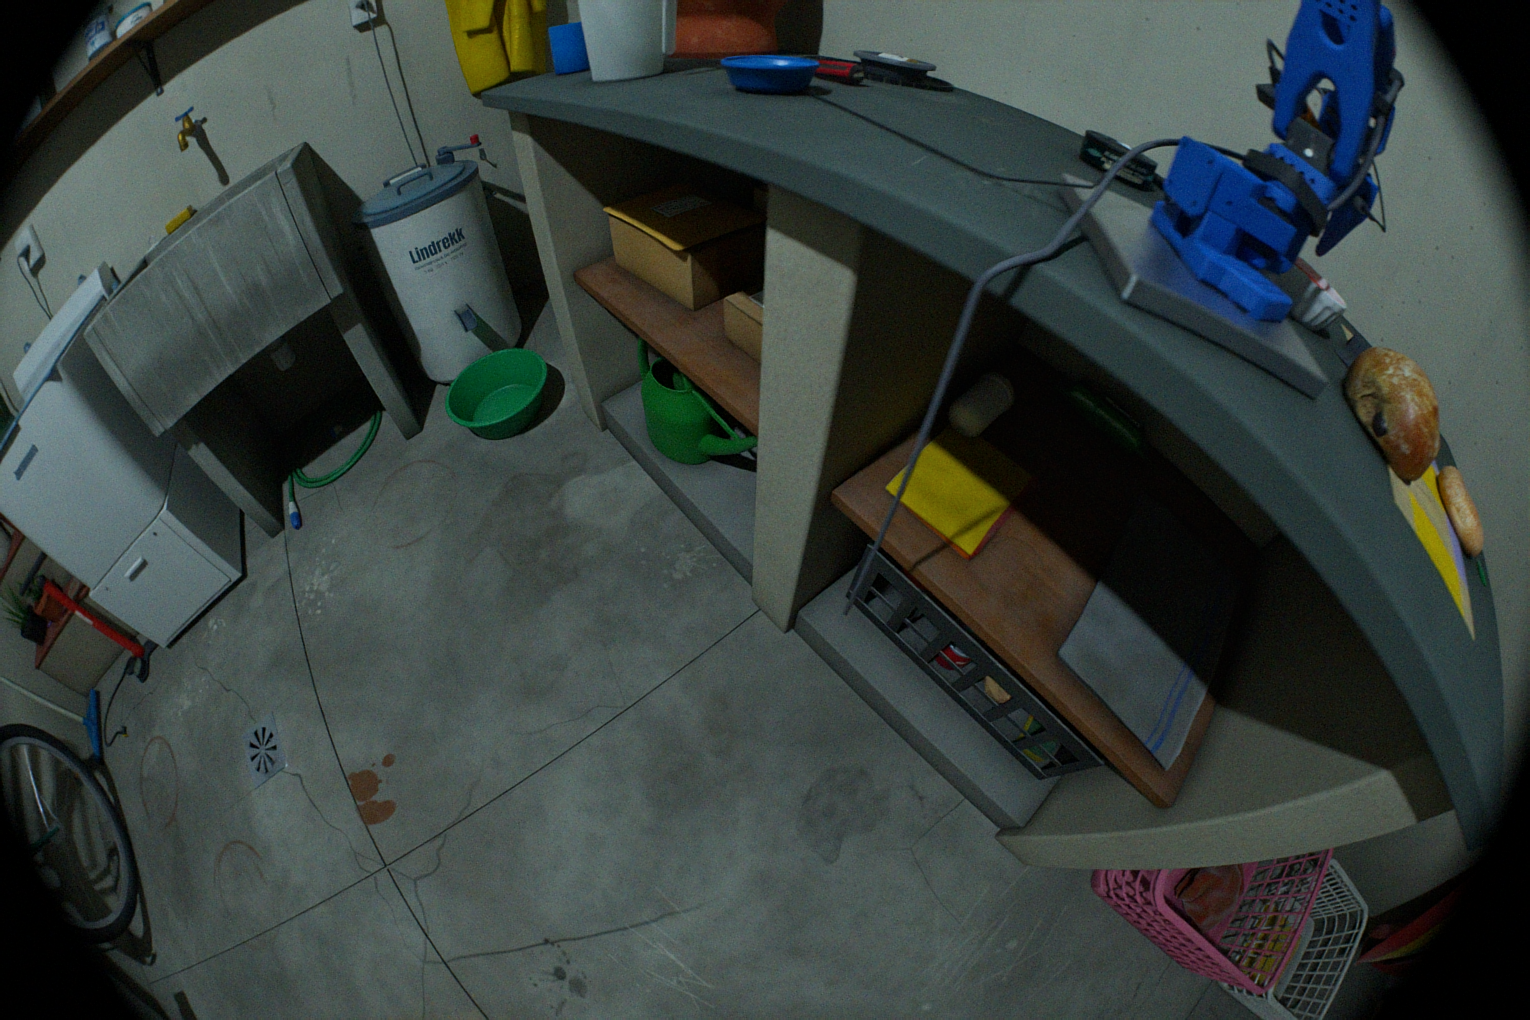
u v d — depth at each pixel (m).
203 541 0.764
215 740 0.646
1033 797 0.672
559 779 0.773
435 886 0.606
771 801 0.773
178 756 0.574
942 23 0.520
